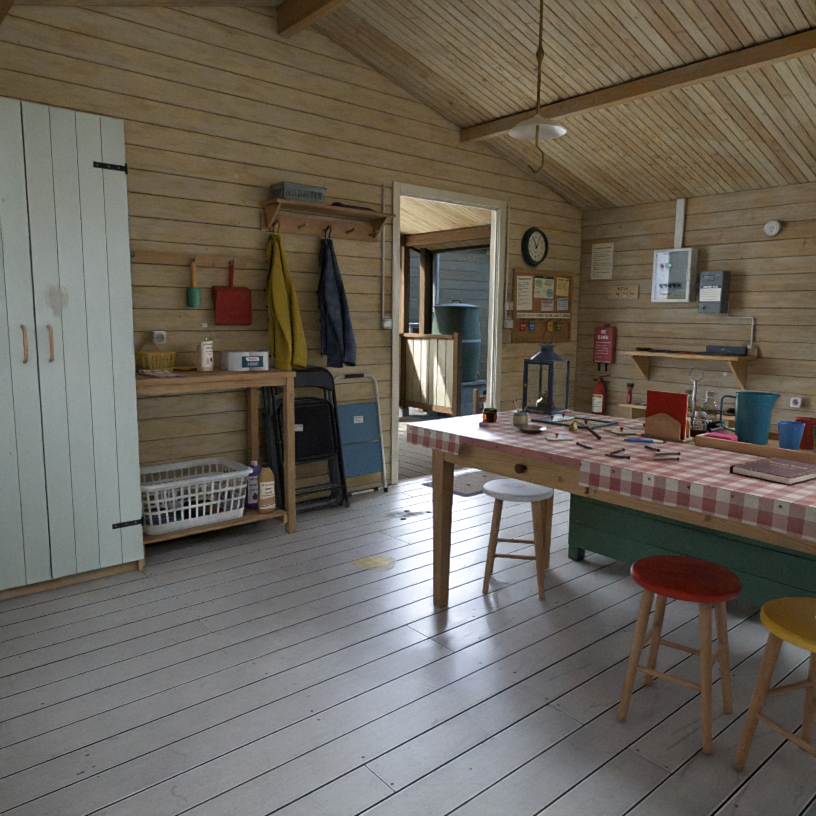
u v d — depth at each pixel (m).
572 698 2.079
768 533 1.696
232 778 1.706
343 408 4.265
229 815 1.580
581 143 4.555
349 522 3.811
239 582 2.946
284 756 1.793
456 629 2.528
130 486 2.971
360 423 4.346
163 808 1.600
